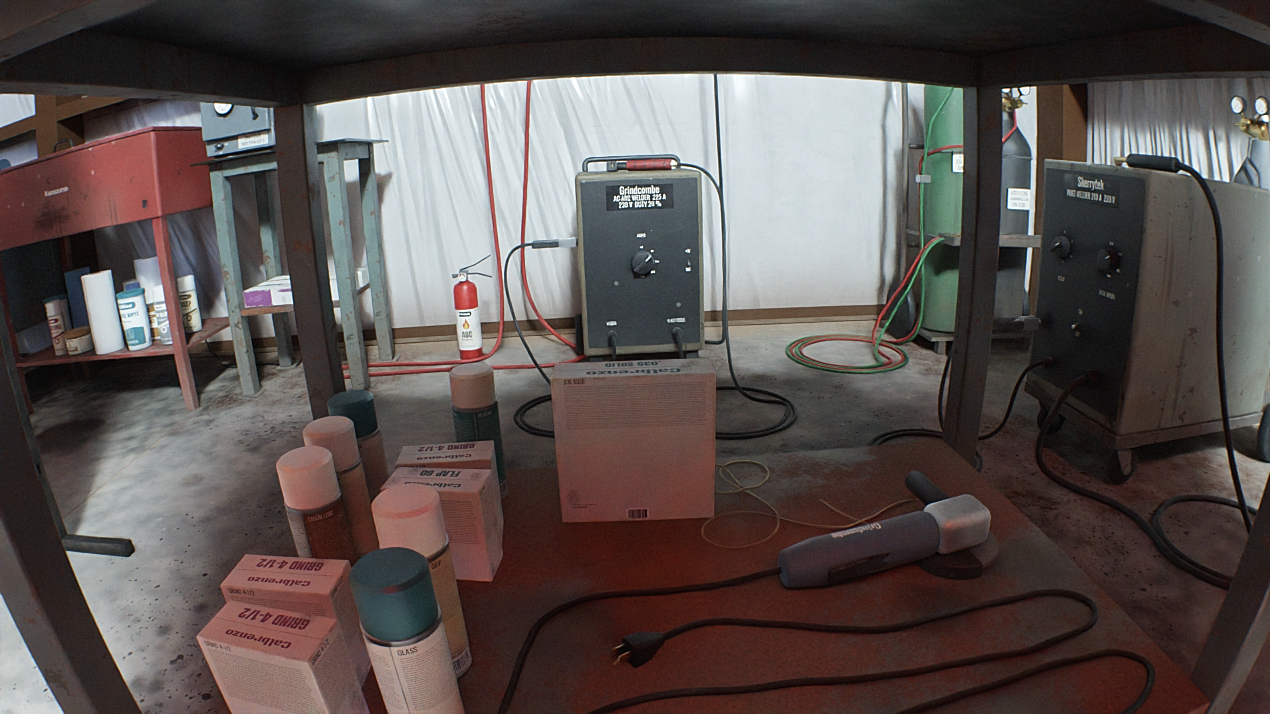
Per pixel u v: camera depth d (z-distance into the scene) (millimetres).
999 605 668
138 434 1776
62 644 353
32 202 1701
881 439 1567
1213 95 1577
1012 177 2056
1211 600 823
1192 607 822
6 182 1667
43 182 1685
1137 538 1044
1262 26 261
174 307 1868
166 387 2225
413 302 2659
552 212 2562
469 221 2563
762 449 1583
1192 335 1110
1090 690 512
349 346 2050
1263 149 1146
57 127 2115
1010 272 2160
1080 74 646
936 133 2060
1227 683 431
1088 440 1477
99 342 1904
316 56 756
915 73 882
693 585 754
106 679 394
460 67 860
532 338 2624
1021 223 2106
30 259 2092
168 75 528
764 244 2641
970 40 756
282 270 2575
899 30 745
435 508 580
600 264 2022
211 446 1689
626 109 2456
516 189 2527
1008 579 711
